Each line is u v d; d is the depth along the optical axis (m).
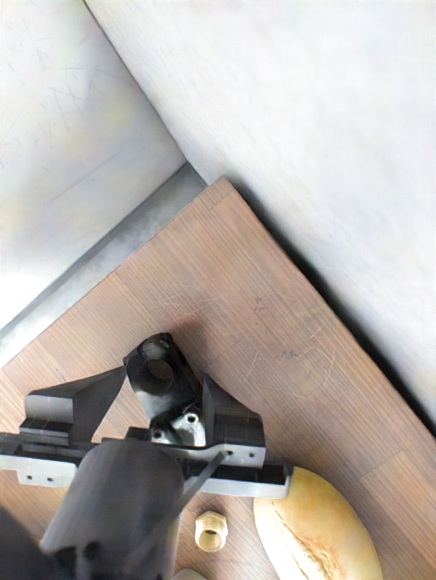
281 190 0.172
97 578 0.113
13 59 0.348
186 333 0.279
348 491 0.288
